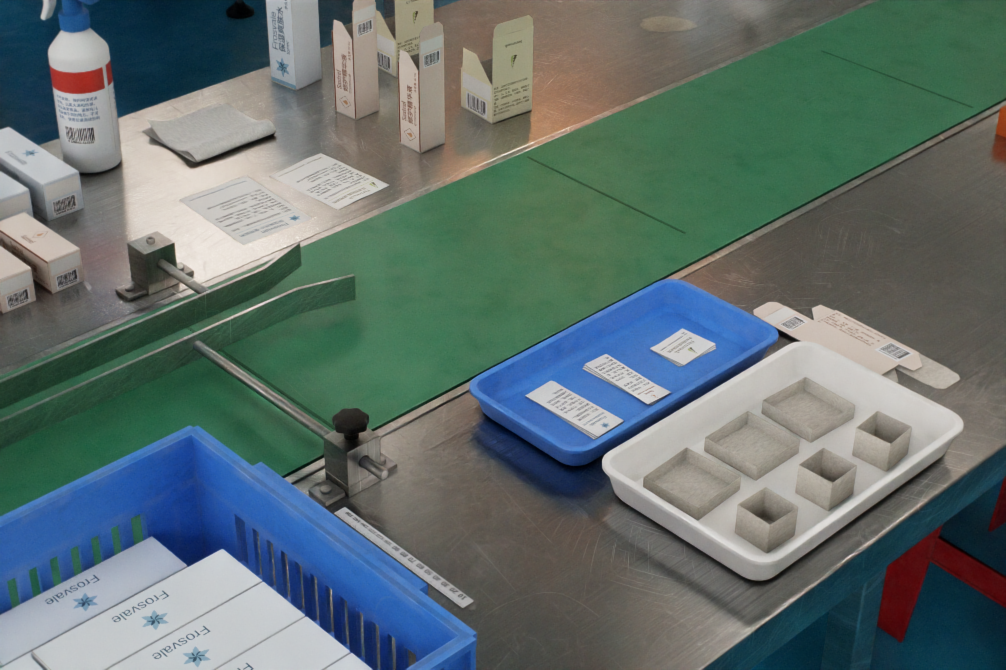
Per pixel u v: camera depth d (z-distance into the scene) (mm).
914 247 1824
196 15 4311
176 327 1639
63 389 1580
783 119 2079
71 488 1187
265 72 2181
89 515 1205
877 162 1985
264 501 1197
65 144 1929
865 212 1888
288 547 1196
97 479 1196
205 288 1670
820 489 1436
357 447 1434
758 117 2083
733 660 1318
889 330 1685
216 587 1133
